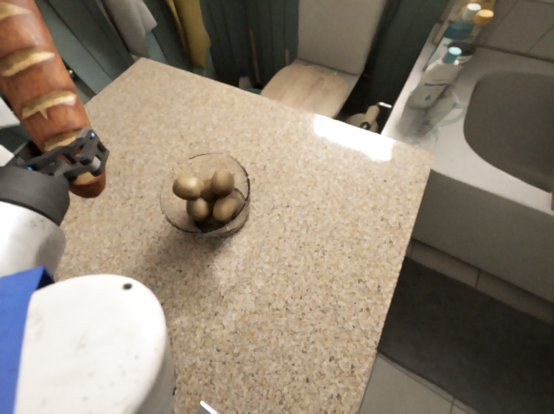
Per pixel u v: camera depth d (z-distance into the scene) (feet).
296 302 1.164
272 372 1.040
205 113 1.833
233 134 1.710
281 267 1.247
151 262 1.312
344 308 1.136
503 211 2.164
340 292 1.170
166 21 3.016
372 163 1.507
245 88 4.528
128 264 1.316
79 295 0.433
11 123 0.615
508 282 3.266
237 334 1.118
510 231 2.326
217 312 1.169
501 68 2.713
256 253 1.292
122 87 2.061
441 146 2.271
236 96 1.898
